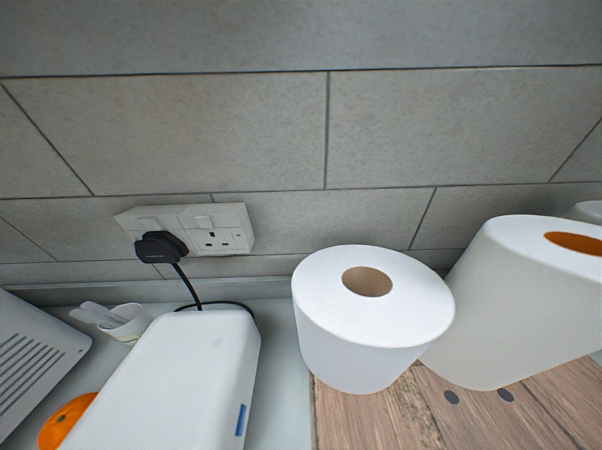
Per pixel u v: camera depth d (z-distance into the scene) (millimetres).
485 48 179
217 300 418
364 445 225
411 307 189
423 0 159
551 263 142
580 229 187
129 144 224
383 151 237
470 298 204
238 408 202
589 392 264
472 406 254
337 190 271
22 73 181
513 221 204
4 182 249
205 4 157
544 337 168
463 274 212
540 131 228
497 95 204
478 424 238
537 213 307
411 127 221
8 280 375
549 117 219
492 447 221
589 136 233
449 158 246
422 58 183
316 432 235
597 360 300
